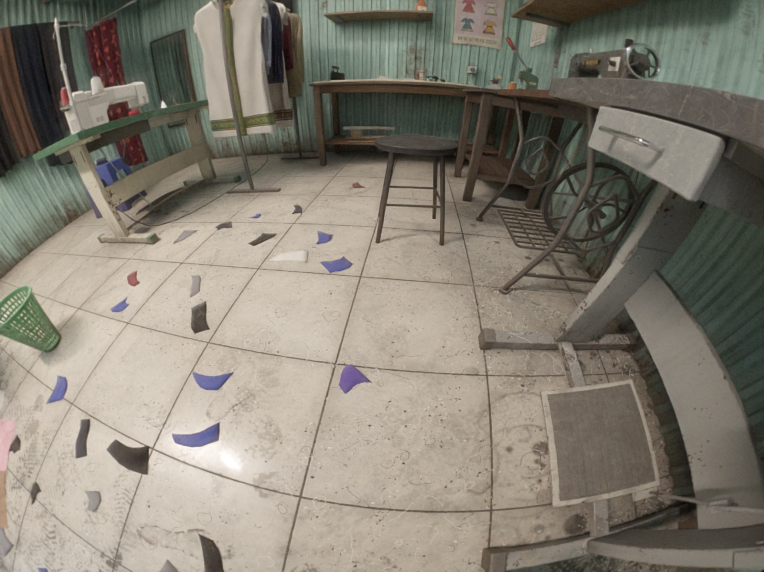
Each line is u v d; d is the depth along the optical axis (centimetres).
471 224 131.8
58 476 29.2
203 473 43.2
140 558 20.5
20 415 37.9
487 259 108.4
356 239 118.6
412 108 209.3
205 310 83.8
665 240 38.4
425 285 95.5
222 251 111.8
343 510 40.2
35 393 46.4
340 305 87.6
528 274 84.8
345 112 218.0
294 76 144.6
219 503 38.0
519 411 58.2
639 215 70.5
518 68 156.4
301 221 132.0
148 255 110.5
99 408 50.2
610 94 20.3
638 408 42.7
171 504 34.9
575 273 102.3
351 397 62.7
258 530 34.3
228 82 107.9
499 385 64.6
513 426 55.1
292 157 232.1
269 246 114.4
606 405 46.4
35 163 104.0
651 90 14.1
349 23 148.3
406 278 98.4
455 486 44.3
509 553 27.3
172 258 108.1
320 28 152.6
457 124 216.3
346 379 66.6
